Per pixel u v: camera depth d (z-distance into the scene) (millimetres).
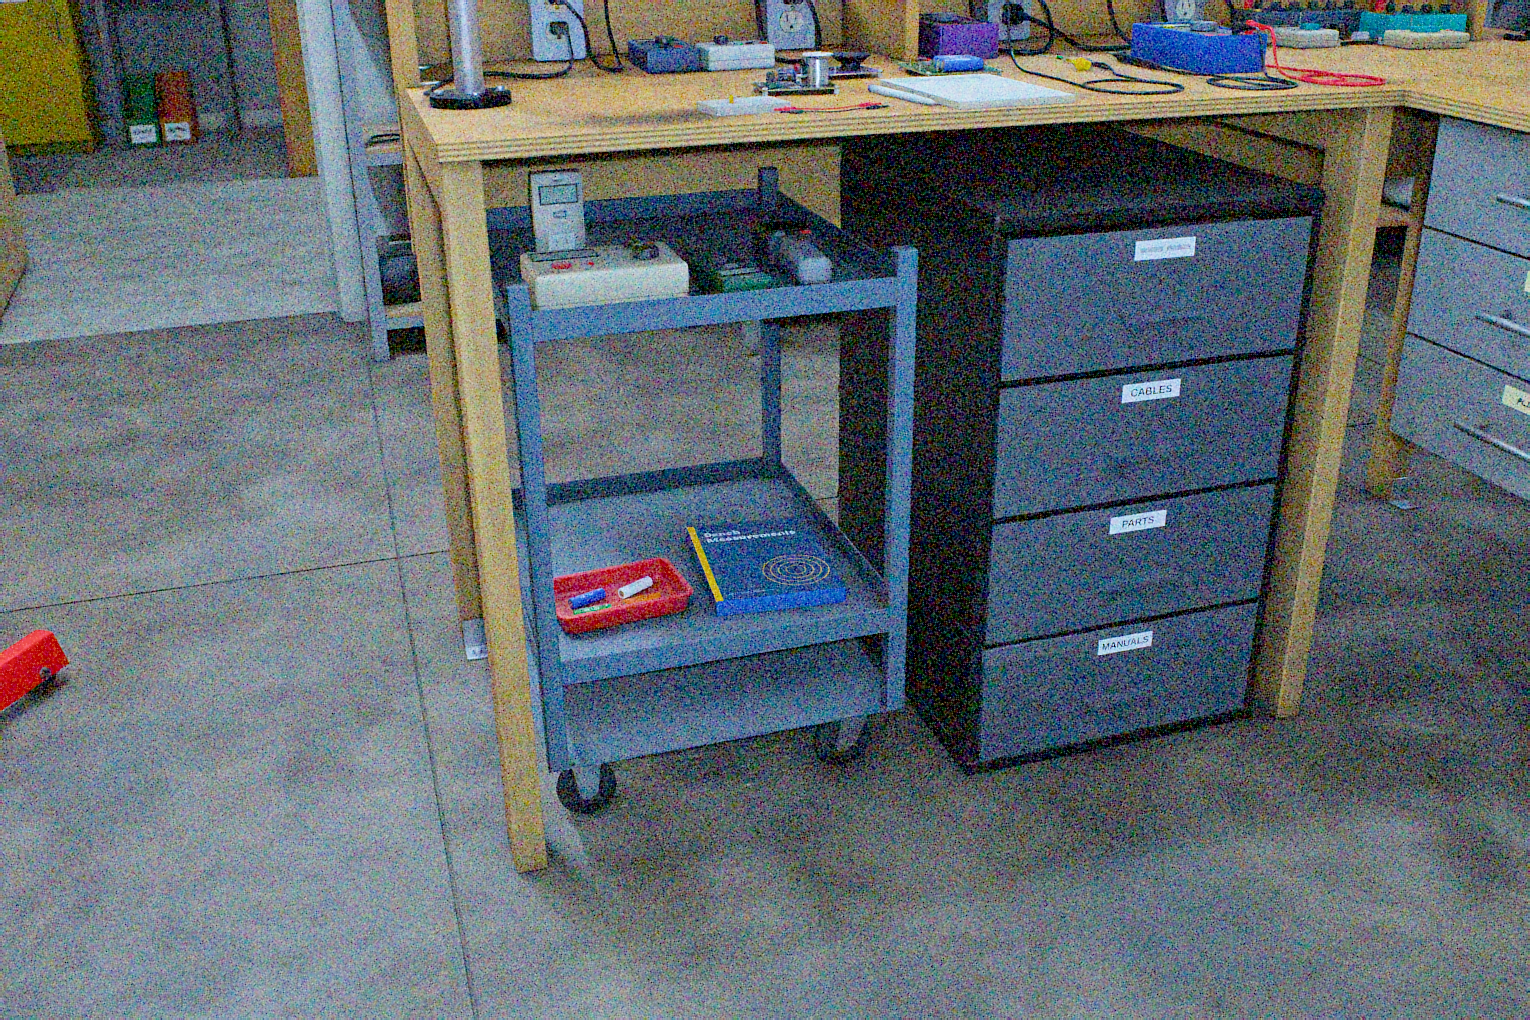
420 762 1894
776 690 1857
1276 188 1678
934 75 1724
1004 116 1474
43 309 3979
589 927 1591
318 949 1558
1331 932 1564
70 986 1502
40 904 1626
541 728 1779
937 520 1828
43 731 1966
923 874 1671
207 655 2161
